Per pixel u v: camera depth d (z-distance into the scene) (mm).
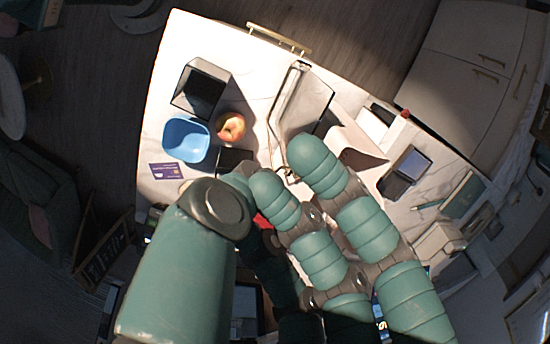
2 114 668
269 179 81
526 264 306
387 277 51
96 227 1486
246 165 93
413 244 532
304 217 77
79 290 1004
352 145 251
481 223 620
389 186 390
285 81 428
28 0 215
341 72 1194
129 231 1770
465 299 560
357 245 65
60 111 1152
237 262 2044
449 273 569
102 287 1180
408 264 50
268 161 512
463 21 737
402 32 1086
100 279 1142
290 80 427
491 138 534
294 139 78
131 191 1515
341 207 72
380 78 1220
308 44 1113
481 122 598
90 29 944
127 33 997
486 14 578
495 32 535
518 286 240
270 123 468
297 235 77
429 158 360
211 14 1008
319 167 72
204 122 430
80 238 1071
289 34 1084
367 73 1203
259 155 503
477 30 646
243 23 1044
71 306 821
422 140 348
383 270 56
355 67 1183
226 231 54
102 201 1570
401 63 1178
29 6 231
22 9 226
